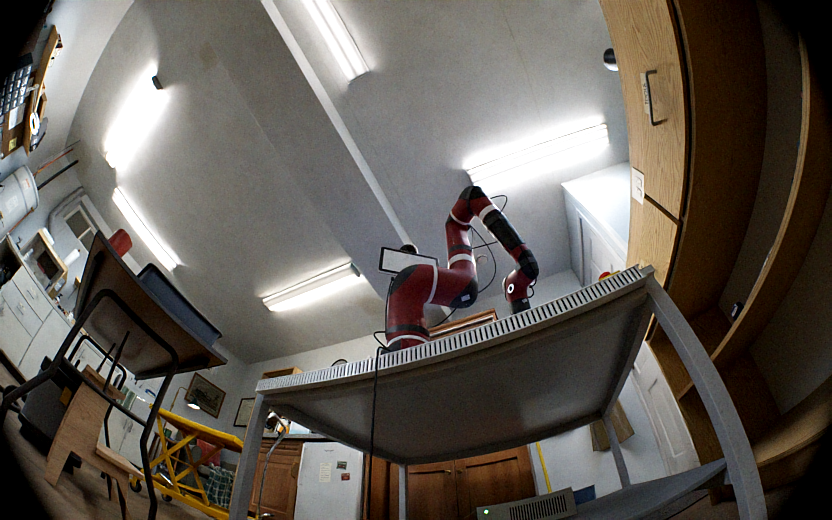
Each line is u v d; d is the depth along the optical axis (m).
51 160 1.108
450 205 2.164
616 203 1.589
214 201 2.042
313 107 1.467
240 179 1.941
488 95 1.629
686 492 0.192
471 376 0.733
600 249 1.700
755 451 0.217
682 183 0.449
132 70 1.131
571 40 1.316
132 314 0.555
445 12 1.275
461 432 1.086
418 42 1.409
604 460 1.244
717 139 0.343
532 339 0.569
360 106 1.672
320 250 2.410
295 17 1.232
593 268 1.955
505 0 1.193
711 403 0.257
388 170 1.975
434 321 2.697
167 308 0.614
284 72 1.306
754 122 0.277
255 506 1.367
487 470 1.312
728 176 0.394
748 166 0.360
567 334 0.558
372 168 1.961
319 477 1.451
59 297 1.105
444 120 1.748
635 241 0.814
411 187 2.064
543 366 0.726
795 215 0.144
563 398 0.920
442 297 0.928
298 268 2.536
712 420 0.245
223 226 2.208
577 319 0.545
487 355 0.594
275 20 1.118
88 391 0.364
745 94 0.244
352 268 2.469
